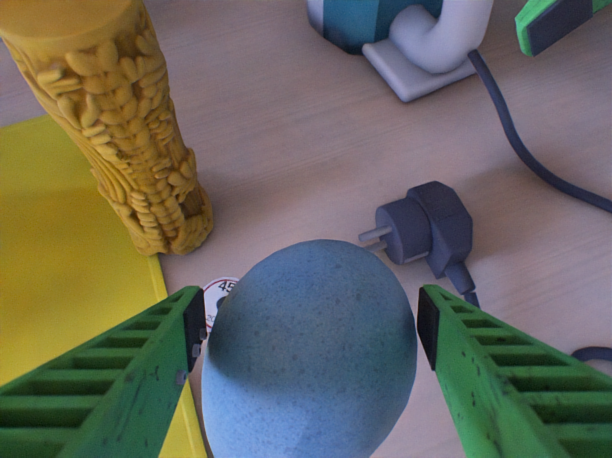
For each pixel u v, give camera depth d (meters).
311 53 0.370
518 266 0.276
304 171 0.315
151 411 0.091
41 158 0.327
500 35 0.371
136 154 0.205
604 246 0.280
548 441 0.065
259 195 0.308
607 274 0.272
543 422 0.075
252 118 0.340
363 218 0.296
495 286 0.271
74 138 0.195
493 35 0.371
